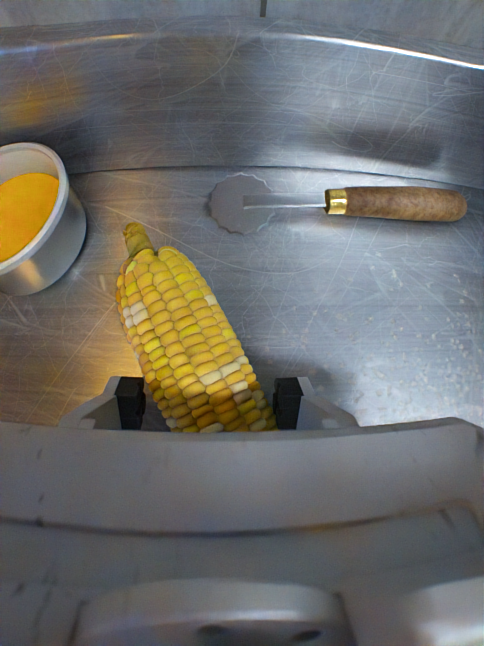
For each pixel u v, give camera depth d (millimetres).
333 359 194
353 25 144
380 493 86
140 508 79
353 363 194
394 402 189
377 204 202
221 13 139
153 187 216
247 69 147
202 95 163
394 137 191
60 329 190
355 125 184
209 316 154
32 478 82
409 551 71
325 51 136
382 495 86
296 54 138
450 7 131
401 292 206
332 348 195
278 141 200
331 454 101
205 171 221
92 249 203
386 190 202
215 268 204
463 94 151
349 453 101
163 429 179
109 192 214
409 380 193
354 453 101
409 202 201
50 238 165
